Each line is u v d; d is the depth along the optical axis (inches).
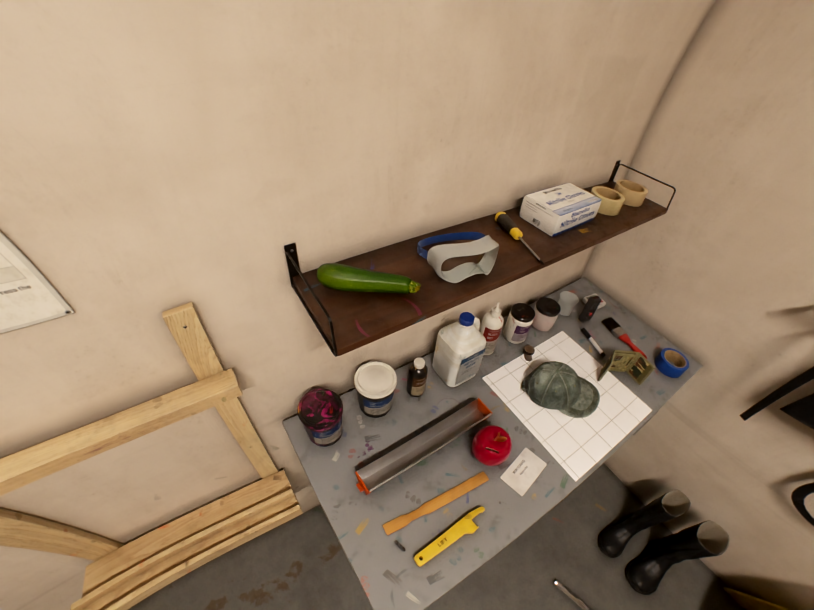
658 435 58.59
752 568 52.70
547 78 30.29
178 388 30.27
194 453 36.91
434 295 28.46
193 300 25.99
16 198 16.69
